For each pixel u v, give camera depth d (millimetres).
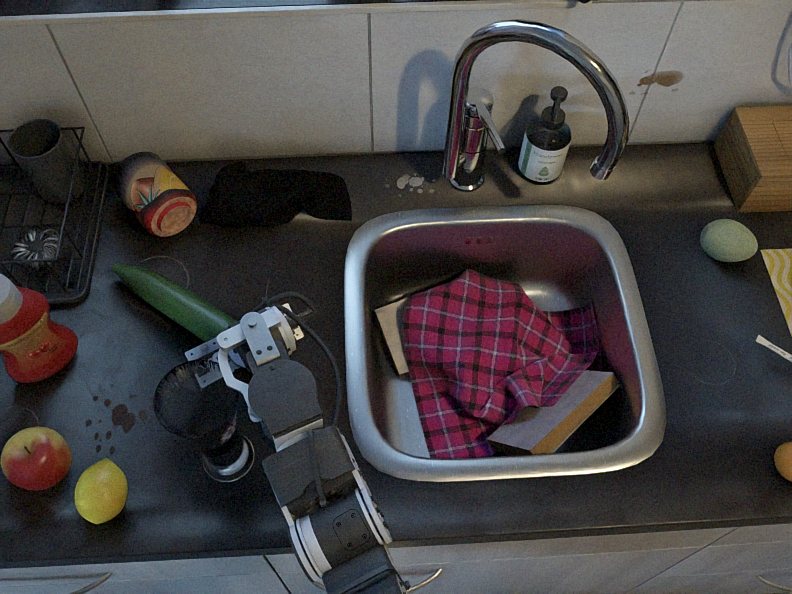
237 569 982
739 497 891
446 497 888
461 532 868
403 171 1139
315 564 661
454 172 1061
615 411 1056
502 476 900
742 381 968
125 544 856
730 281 1046
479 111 974
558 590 1305
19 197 1103
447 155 1032
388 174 1136
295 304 1019
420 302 1125
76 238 1045
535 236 1127
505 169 1143
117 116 1059
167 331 996
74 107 1038
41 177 1016
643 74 1048
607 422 1086
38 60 964
